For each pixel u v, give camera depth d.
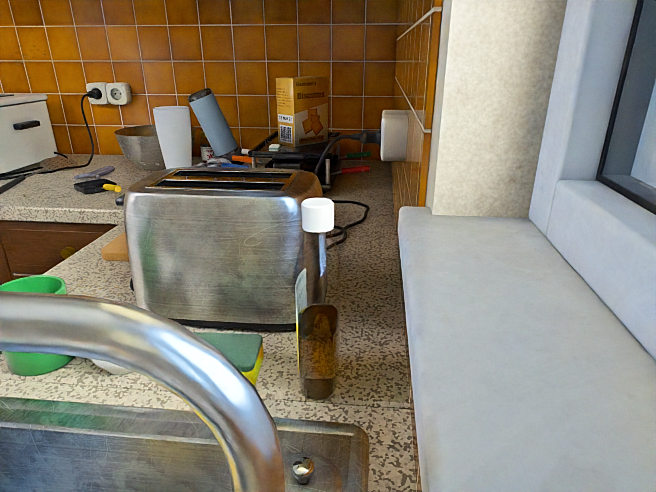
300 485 0.390
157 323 0.154
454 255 0.344
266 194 0.561
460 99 0.387
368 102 1.532
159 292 0.612
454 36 0.369
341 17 1.440
